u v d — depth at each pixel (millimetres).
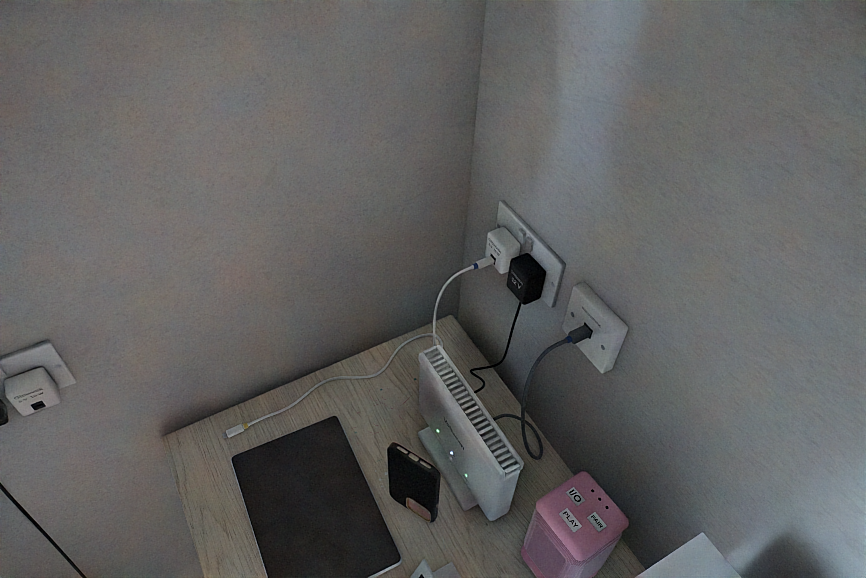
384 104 800
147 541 1191
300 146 779
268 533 869
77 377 844
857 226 466
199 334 904
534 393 1039
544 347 953
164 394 950
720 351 633
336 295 997
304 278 935
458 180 962
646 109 607
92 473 986
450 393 850
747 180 535
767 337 575
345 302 1019
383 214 930
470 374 1064
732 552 729
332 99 757
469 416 827
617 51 614
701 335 649
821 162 473
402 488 865
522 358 1032
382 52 749
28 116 602
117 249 746
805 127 474
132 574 1242
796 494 611
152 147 684
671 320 681
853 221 467
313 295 970
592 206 732
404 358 1083
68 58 587
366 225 927
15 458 884
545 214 824
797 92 470
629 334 756
